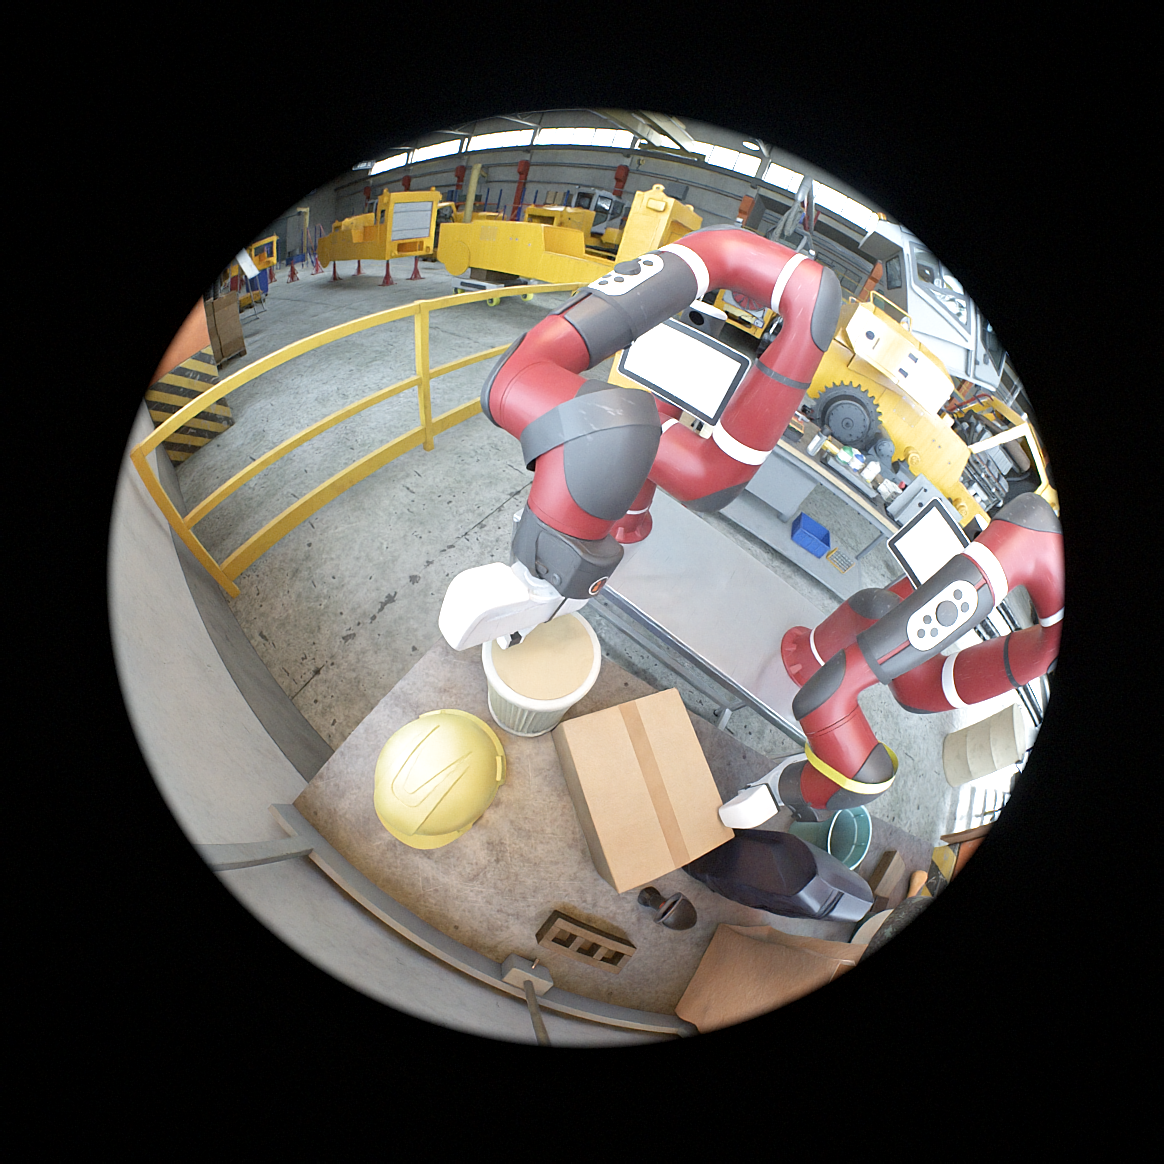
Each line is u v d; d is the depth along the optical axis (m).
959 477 2.665
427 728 0.479
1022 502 0.196
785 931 0.446
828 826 0.494
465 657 0.703
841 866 0.306
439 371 1.885
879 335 2.065
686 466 0.605
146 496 0.674
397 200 3.456
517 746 0.626
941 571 0.293
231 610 1.309
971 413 2.349
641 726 0.558
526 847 0.519
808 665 0.790
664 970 0.389
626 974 0.380
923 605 0.295
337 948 0.201
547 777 0.605
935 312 1.656
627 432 0.244
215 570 1.159
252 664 1.057
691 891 0.509
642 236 2.897
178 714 0.328
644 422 0.245
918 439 2.814
